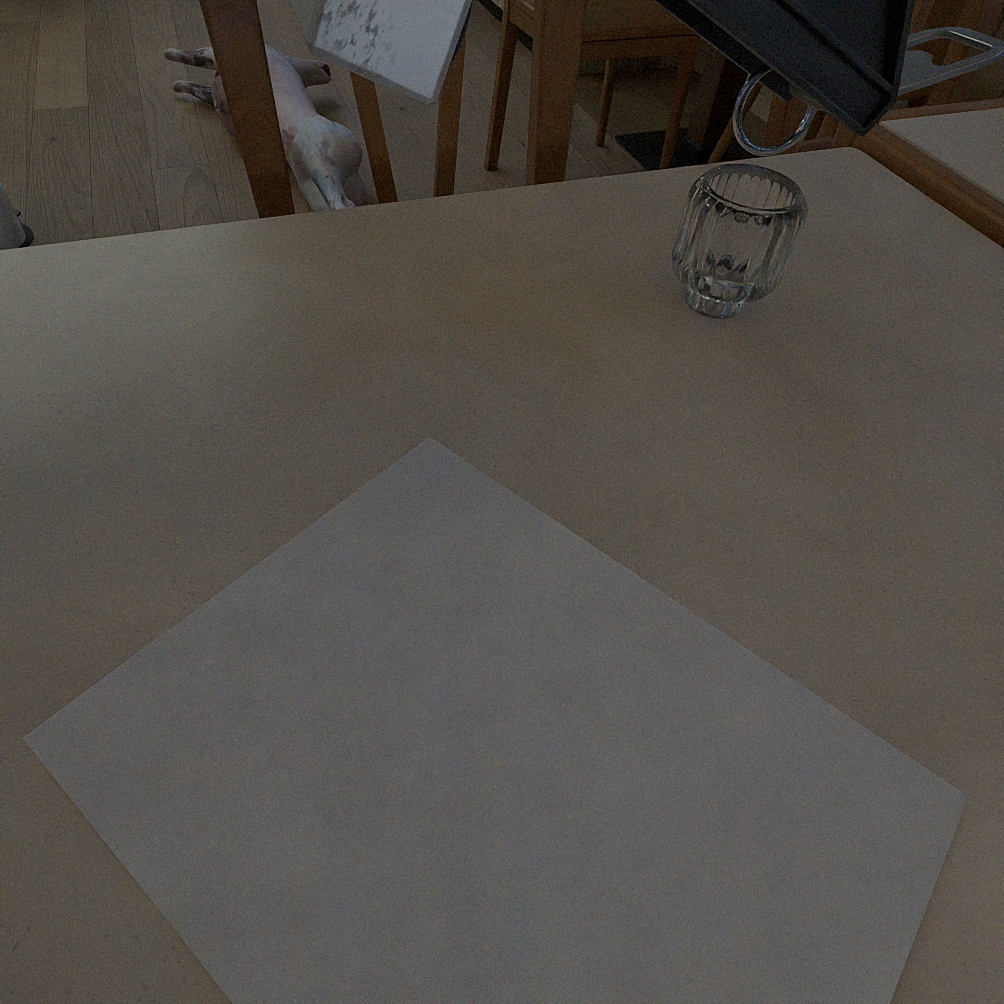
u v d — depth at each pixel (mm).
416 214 518
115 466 348
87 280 443
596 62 2702
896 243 533
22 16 2755
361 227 502
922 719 288
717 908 239
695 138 2237
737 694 290
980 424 407
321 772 260
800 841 254
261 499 340
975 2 1011
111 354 400
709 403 404
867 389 421
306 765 261
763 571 331
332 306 441
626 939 232
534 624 305
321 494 344
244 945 224
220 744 264
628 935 232
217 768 259
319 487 347
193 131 2222
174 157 2107
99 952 221
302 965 222
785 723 283
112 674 279
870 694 294
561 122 809
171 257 465
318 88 2488
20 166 2019
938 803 266
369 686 282
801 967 230
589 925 234
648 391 408
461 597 311
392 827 249
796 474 372
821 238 531
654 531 342
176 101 2353
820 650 306
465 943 228
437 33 126
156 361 399
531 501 350
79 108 2276
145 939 224
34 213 1867
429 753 267
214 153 2138
